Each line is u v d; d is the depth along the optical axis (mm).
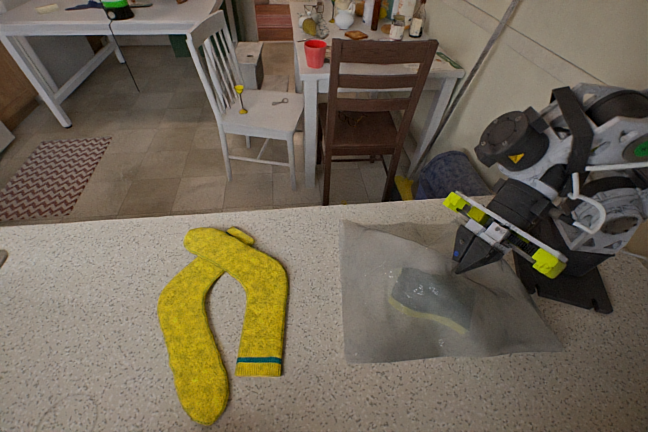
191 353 356
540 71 998
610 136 274
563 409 337
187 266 437
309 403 333
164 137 2191
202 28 1355
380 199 1829
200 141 2172
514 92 1120
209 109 2482
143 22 1740
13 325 378
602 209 316
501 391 347
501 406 337
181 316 386
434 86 1459
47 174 1870
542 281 439
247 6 3238
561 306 423
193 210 1715
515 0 1002
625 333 399
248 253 451
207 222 505
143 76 2860
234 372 352
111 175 1892
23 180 1826
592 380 358
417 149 1785
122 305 402
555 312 416
